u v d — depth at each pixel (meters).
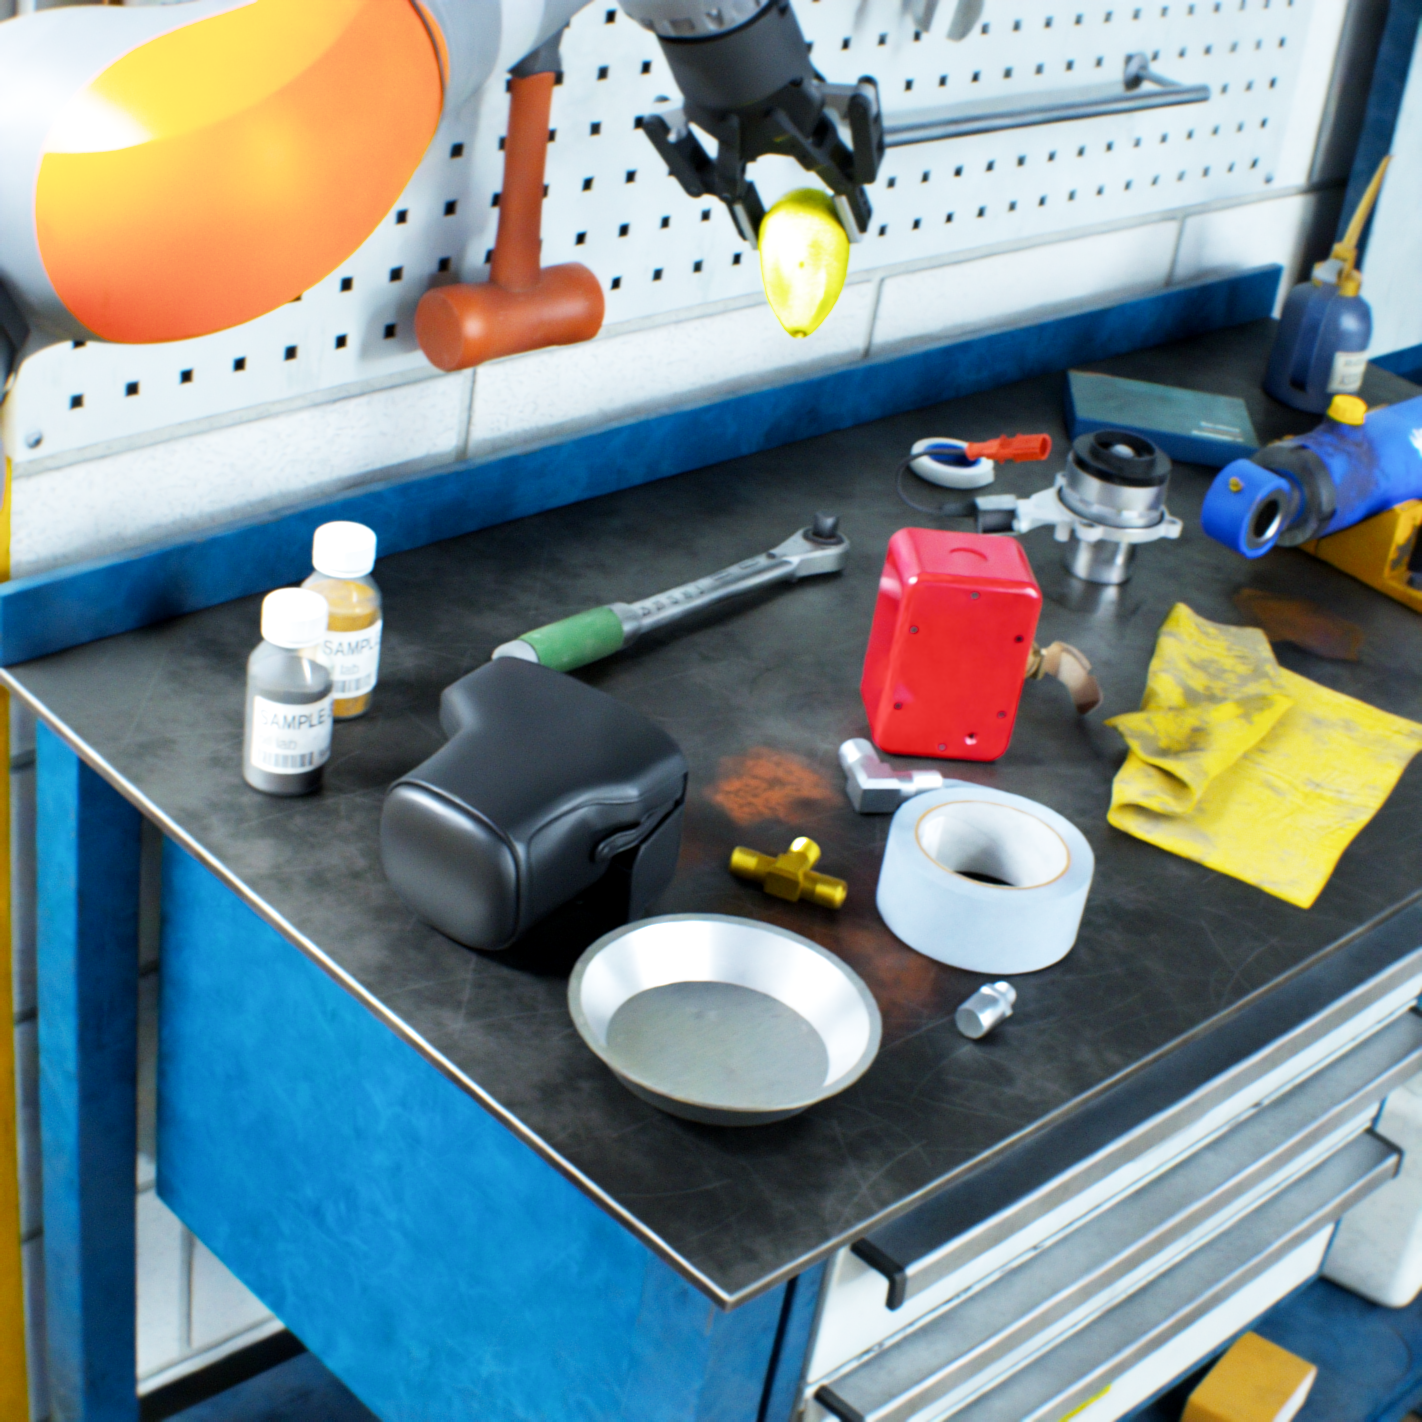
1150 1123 1.300
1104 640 1.673
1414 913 1.508
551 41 1.464
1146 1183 1.416
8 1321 1.761
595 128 1.637
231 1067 1.530
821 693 1.557
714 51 1.306
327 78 0.940
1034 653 1.596
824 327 1.902
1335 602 1.778
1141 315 2.124
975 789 1.396
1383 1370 2.113
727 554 1.699
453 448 1.686
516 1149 1.323
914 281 1.953
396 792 1.257
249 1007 1.492
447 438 1.678
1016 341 2.011
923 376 1.945
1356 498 1.764
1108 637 1.677
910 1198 1.166
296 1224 1.525
